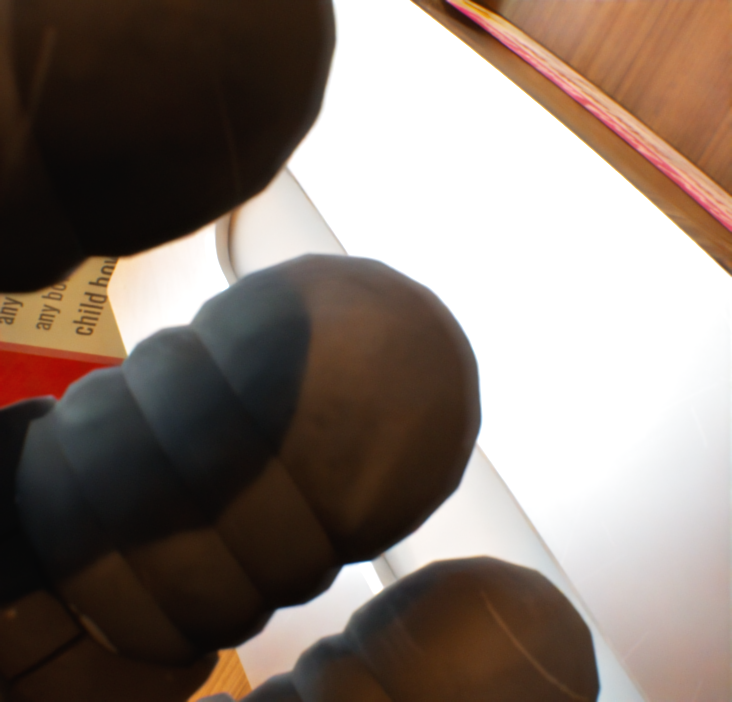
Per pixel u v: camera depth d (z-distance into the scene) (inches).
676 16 7.60
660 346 4.41
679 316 4.34
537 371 5.07
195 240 8.80
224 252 8.59
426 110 6.16
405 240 6.17
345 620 6.16
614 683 4.57
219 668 12.55
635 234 4.62
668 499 4.25
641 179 4.72
